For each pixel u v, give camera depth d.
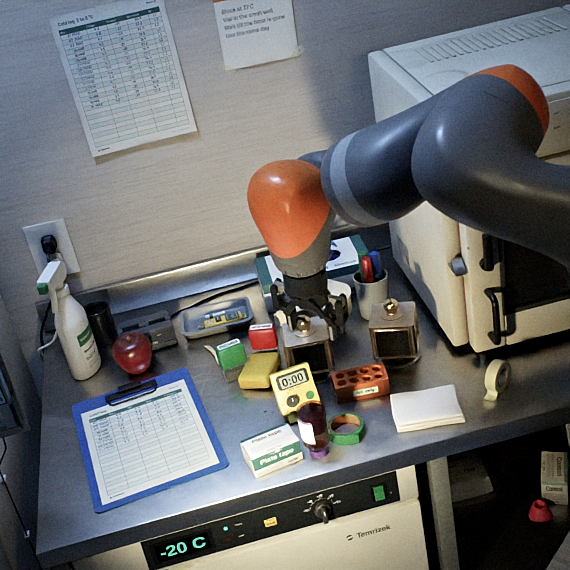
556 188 1.089
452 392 1.591
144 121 1.873
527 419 1.539
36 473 1.849
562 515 1.875
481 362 1.682
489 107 1.109
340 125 1.965
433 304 1.772
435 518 1.672
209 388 1.756
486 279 1.601
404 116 1.258
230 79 1.872
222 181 1.971
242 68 1.866
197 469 1.561
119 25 1.779
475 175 1.085
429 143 1.110
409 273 1.903
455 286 1.643
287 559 1.630
